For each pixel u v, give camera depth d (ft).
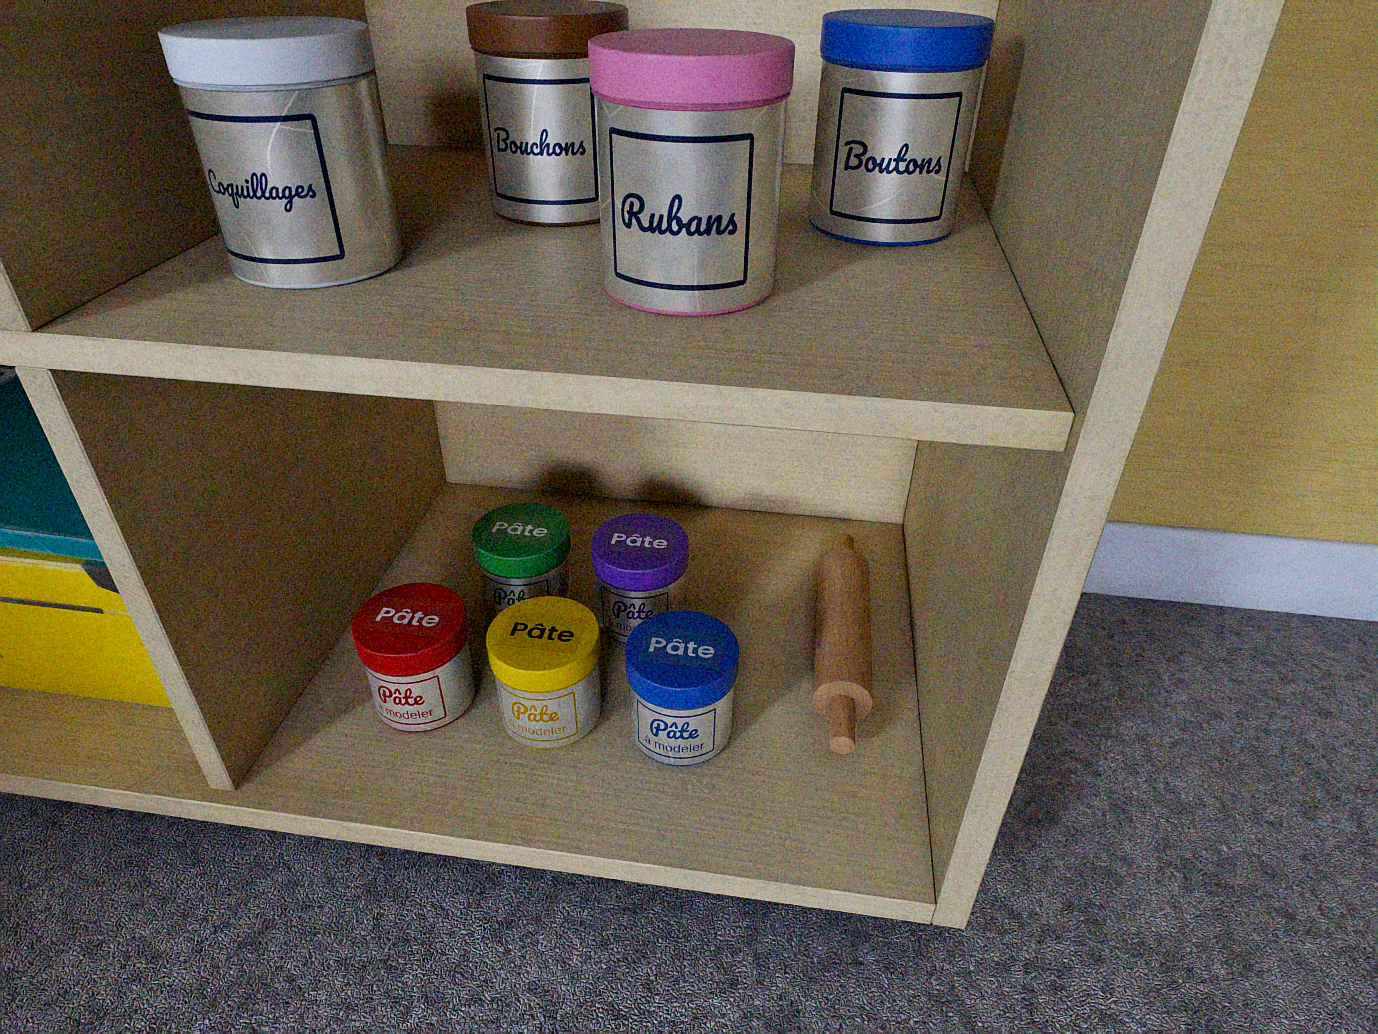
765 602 2.182
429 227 1.551
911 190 1.436
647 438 2.421
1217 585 2.448
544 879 1.769
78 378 1.245
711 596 2.198
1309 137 1.840
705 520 2.466
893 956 1.649
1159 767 2.017
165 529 1.447
